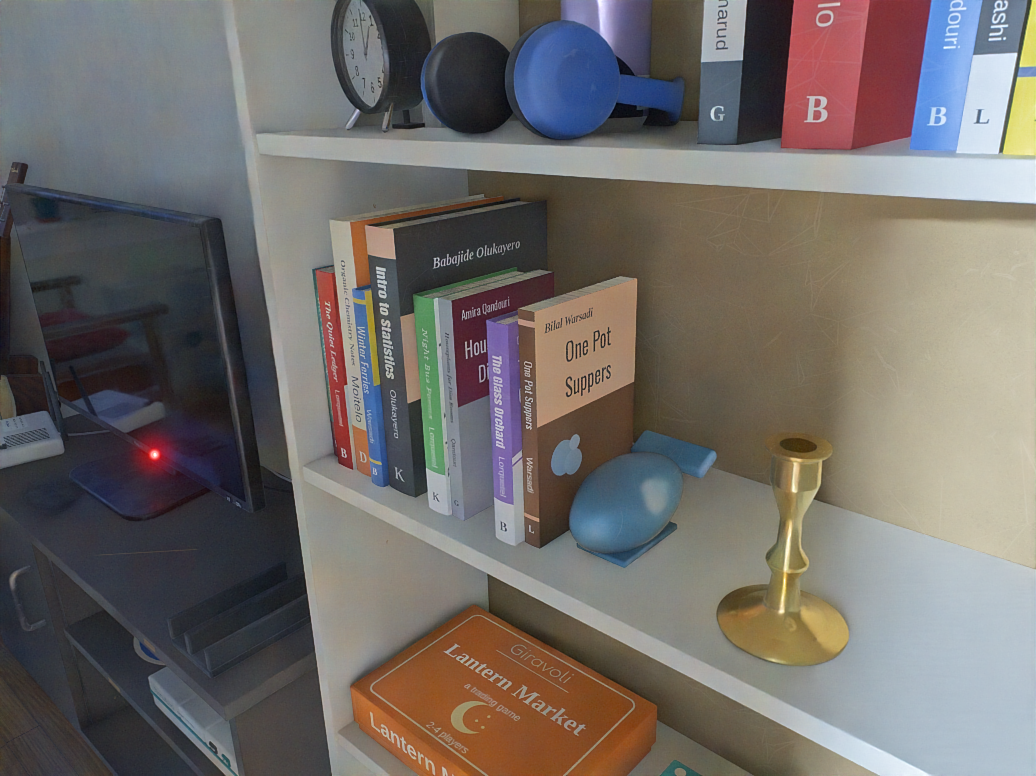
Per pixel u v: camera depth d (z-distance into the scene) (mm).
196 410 1216
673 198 758
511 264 801
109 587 1141
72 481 1444
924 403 657
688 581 631
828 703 507
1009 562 646
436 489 736
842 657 546
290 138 695
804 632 555
